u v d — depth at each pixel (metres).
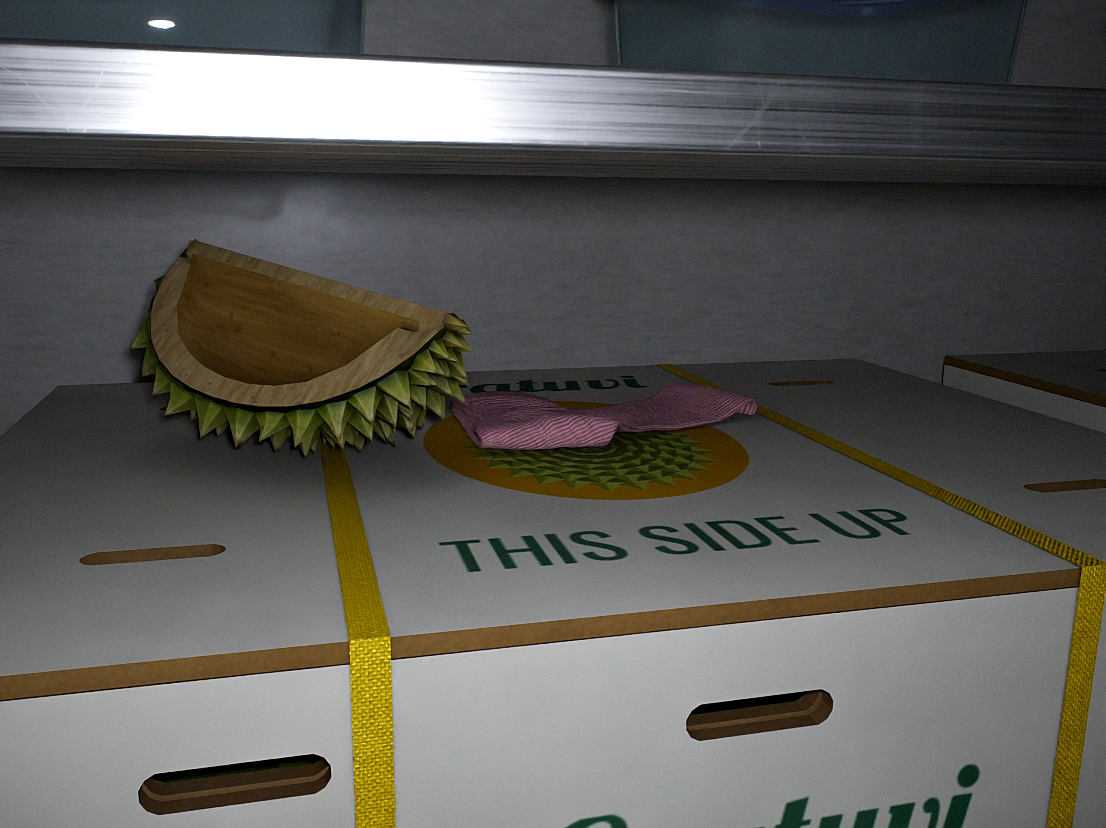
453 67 0.252
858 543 0.388
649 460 0.504
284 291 0.496
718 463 0.500
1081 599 0.368
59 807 0.287
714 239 0.844
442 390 0.464
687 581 0.348
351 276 0.774
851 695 0.351
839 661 0.347
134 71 0.234
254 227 0.748
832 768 0.356
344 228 0.765
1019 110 0.296
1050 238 0.930
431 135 0.254
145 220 0.727
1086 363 0.815
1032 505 0.439
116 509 0.417
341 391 0.444
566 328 0.828
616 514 0.419
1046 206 0.922
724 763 0.344
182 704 0.290
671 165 0.397
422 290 0.790
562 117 0.262
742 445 0.536
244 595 0.331
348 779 0.309
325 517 0.411
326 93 0.246
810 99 0.279
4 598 0.326
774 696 0.488
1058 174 0.472
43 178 0.704
